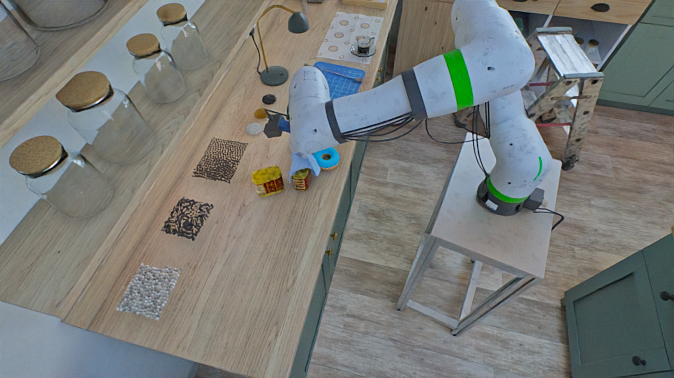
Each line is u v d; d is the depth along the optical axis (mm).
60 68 561
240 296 1018
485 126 1123
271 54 1627
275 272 1056
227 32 1116
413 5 2318
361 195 2287
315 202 1189
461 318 1729
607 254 2052
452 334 1811
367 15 1792
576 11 2113
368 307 1897
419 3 2298
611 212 2204
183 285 1037
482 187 1139
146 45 833
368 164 2424
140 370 1284
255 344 947
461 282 1968
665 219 2174
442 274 1994
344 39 1682
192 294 1022
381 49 1641
